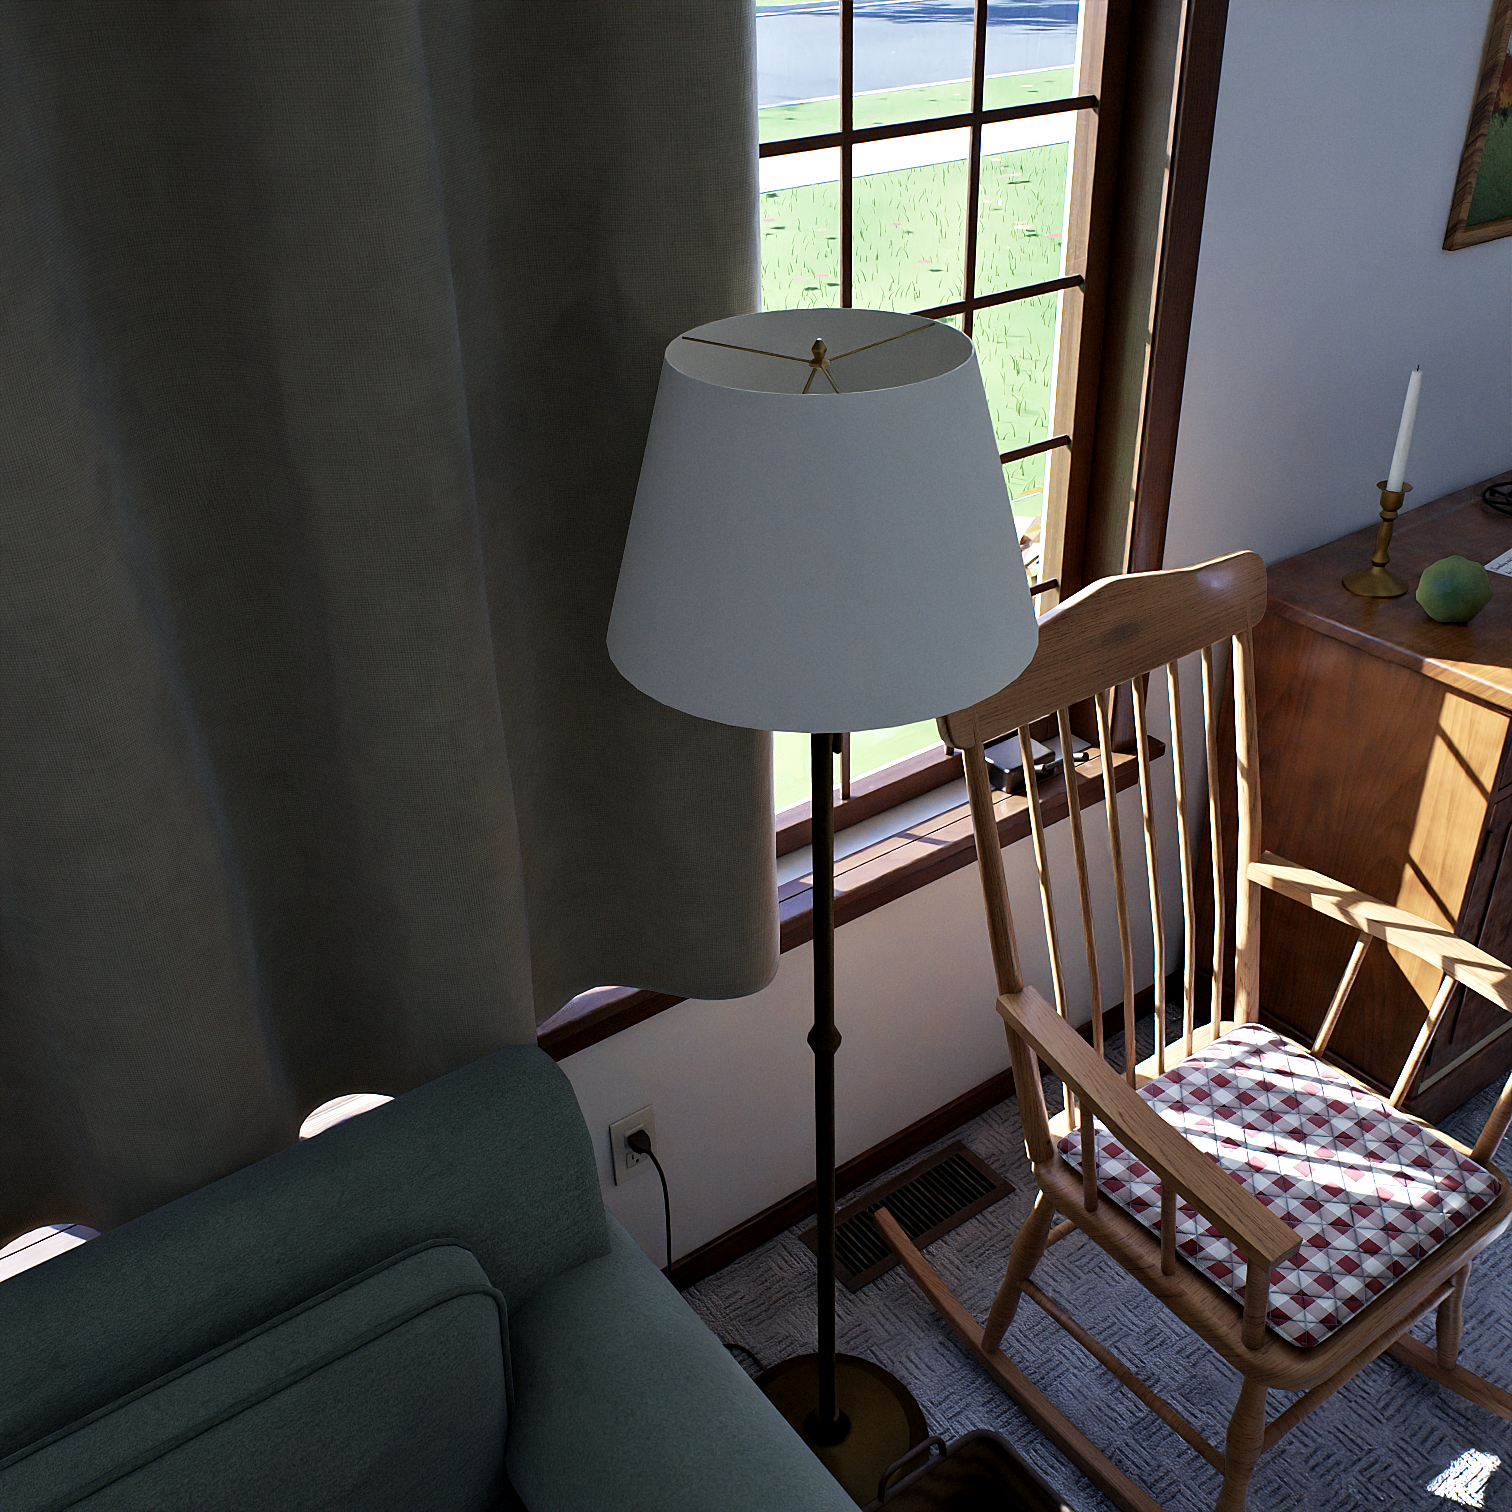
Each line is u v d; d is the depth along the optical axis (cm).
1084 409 212.1
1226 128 194.1
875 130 173.1
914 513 119.2
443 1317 127.4
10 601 113.2
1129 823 247.1
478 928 152.6
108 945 130.0
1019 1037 181.1
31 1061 142.1
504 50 132.5
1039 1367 211.7
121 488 122.0
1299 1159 182.8
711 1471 132.4
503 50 132.5
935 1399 207.8
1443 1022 234.2
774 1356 214.5
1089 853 243.7
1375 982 237.4
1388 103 211.5
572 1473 137.1
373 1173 138.8
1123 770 232.6
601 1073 196.4
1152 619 180.3
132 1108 139.8
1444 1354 201.5
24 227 106.5
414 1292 127.7
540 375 147.0
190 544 133.6
